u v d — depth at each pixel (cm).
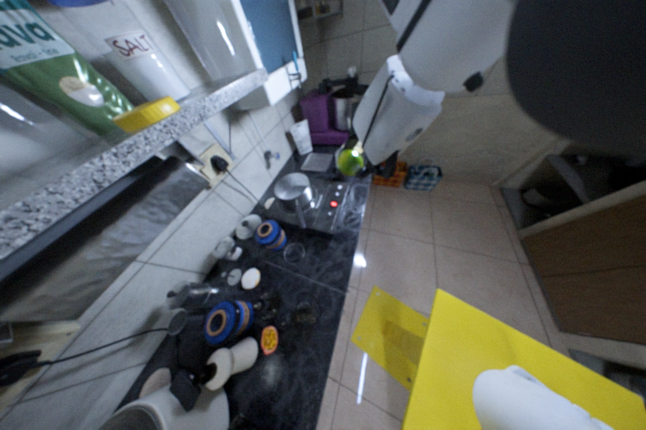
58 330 26.0
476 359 28.7
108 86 23.4
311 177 78.3
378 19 83.6
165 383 37.7
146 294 39.4
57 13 21.5
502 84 87.2
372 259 124.9
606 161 90.7
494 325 30.9
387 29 85.6
